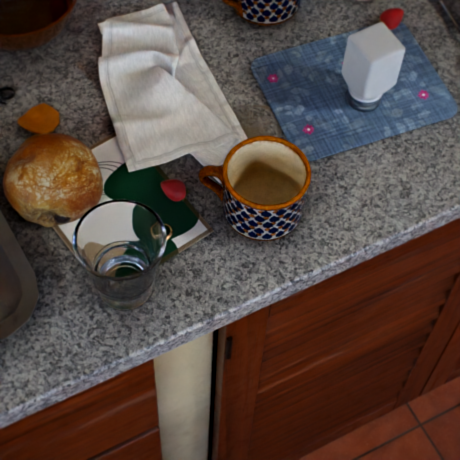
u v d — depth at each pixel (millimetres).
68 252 972
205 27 1138
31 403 890
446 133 1067
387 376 1531
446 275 1265
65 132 1050
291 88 1090
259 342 1122
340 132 1060
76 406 1011
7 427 969
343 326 1225
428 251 1166
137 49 1111
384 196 1020
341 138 1056
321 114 1072
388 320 1313
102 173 1021
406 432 1823
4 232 956
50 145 962
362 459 1793
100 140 1043
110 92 1078
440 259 1212
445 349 1558
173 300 947
